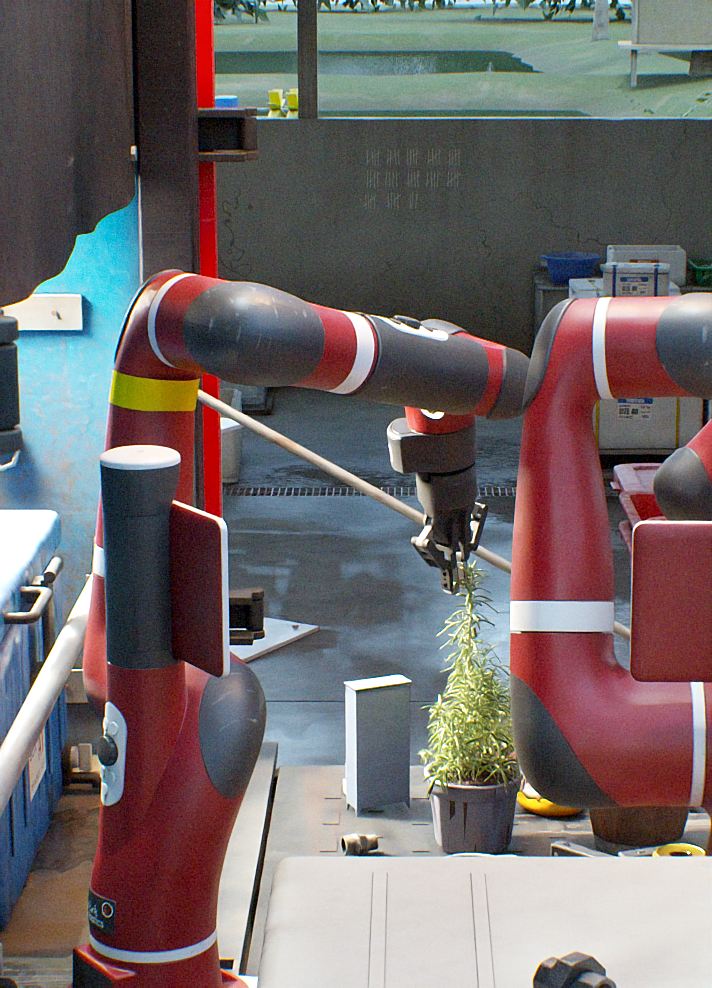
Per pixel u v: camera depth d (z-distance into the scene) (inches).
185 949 96.17
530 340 429.89
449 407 103.89
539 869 75.47
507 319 429.11
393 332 100.30
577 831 121.51
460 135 421.81
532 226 425.25
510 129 421.43
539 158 422.50
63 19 97.86
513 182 423.53
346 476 127.41
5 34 83.94
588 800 93.09
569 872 75.20
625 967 67.93
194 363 98.01
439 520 113.74
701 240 425.32
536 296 422.16
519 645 93.69
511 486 339.87
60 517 130.62
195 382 102.13
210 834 95.23
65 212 96.78
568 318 93.78
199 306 96.70
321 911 72.15
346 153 422.83
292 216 425.51
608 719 92.15
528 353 430.47
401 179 423.76
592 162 422.49
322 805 125.51
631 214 424.45
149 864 94.97
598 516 93.70
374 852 118.61
